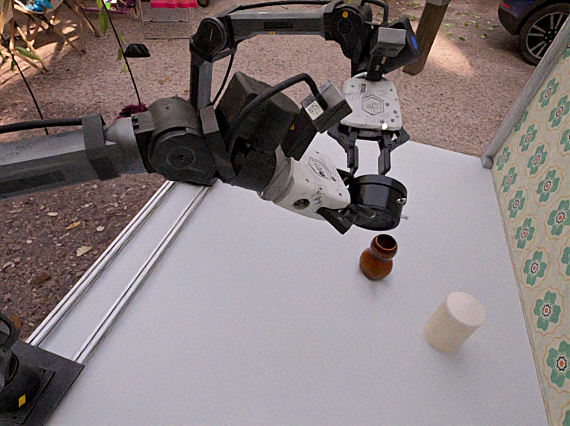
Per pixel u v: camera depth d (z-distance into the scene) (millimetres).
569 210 742
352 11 563
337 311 752
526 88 1039
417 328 742
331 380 648
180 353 655
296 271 815
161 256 799
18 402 528
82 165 307
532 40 4525
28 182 299
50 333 652
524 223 898
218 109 365
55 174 304
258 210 945
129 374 620
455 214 1016
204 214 915
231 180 385
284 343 689
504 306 805
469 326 631
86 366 622
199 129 330
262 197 436
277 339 694
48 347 639
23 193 304
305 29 623
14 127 307
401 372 672
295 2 661
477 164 1216
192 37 751
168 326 690
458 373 682
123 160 318
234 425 581
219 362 651
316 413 606
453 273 859
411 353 701
